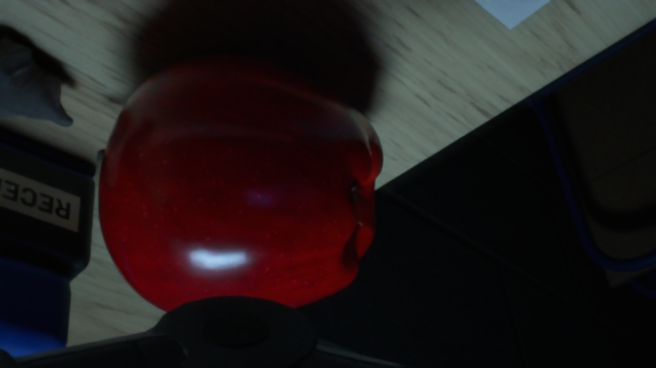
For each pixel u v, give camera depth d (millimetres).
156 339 124
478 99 292
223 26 253
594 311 1118
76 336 396
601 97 1174
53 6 240
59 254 269
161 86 227
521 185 1136
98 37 251
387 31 262
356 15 255
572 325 1035
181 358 120
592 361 1029
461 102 292
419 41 266
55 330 255
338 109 235
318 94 236
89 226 282
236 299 139
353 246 243
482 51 273
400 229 817
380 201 813
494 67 280
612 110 1153
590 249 1019
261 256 221
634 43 1171
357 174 232
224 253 219
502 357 851
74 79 264
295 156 220
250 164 217
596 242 1093
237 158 216
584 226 1039
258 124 220
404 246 806
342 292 689
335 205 223
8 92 239
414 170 904
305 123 225
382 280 746
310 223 221
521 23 265
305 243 223
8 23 243
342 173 226
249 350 124
